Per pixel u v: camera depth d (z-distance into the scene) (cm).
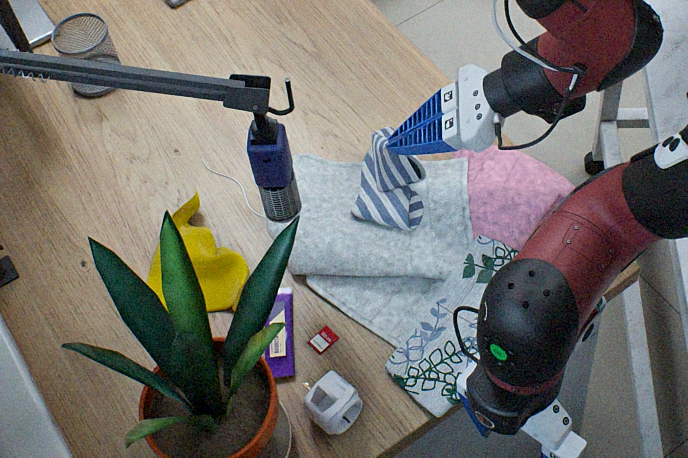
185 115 152.5
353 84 154.2
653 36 111.5
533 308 90.5
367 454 118.5
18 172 147.8
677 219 87.1
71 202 143.8
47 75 105.6
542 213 132.6
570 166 232.6
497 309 91.7
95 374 127.1
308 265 131.9
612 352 203.6
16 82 158.9
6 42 162.9
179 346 92.5
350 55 158.0
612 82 114.7
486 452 148.1
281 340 126.5
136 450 120.6
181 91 107.5
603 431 193.7
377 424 120.7
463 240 132.7
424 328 126.3
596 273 94.7
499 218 132.9
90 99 155.7
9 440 91.9
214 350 105.1
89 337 130.3
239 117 151.6
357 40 159.9
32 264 137.8
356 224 135.2
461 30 261.4
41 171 147.6
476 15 264.4
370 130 148.5
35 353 129.4
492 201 133.7
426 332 126.0
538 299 90.9
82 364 128.0
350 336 128.1
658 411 195.5
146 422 90.5
